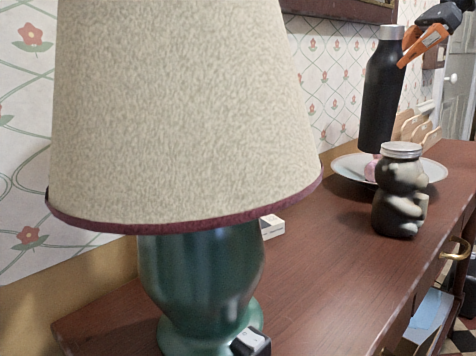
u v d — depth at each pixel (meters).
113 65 0.189
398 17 1.031
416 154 0.502
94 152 0.197
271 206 0.211
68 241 0.403
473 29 1.869
